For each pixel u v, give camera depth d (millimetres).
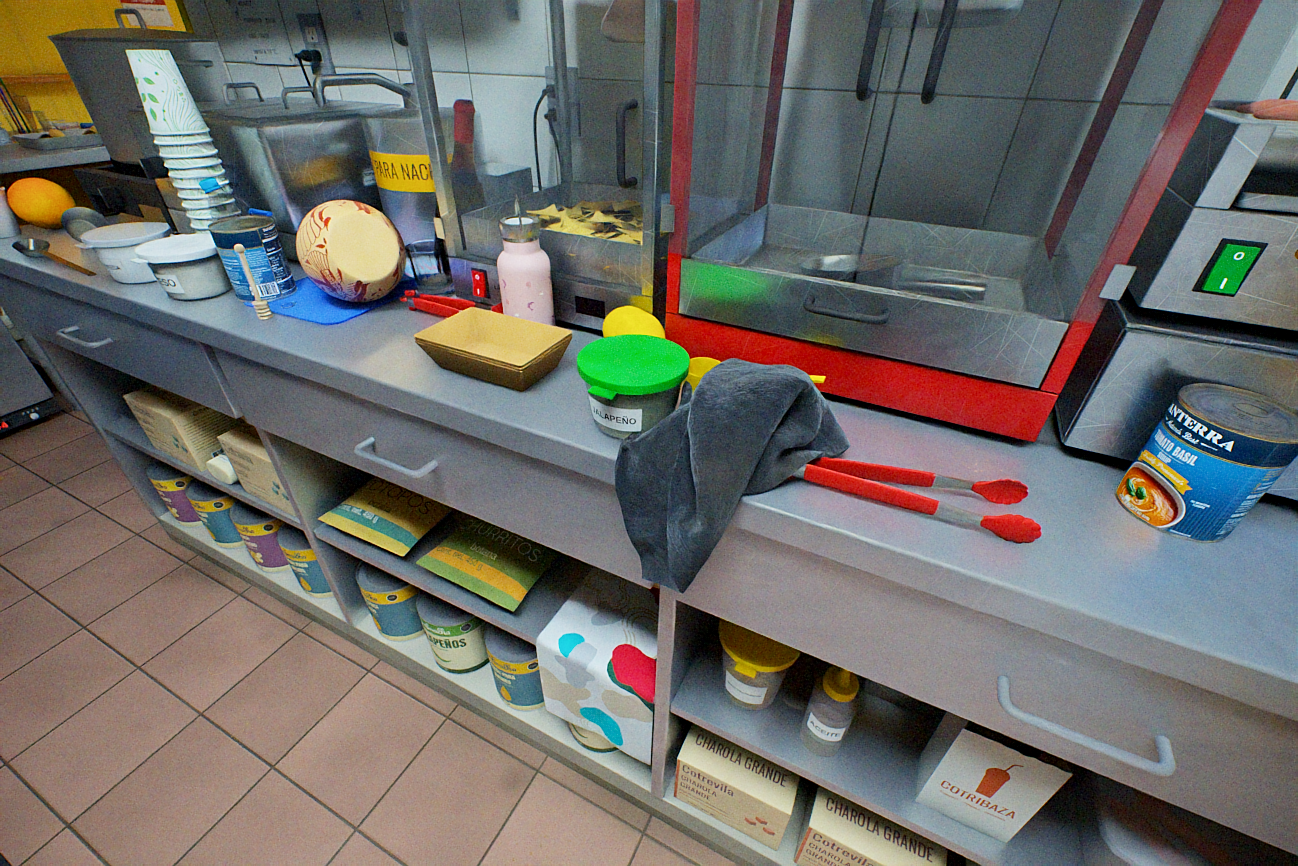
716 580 630
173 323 887
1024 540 487
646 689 885
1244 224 460
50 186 1190
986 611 477
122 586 1560
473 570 1019
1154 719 469
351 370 733
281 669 1363
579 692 979
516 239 720
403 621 1277
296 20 1266
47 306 1123
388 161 989
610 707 954
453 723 1262
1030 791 653
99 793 1134
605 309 794
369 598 1234
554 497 688
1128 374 532
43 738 1221
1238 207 463
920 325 587
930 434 632
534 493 702
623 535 664
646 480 568
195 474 1316
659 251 728
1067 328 530
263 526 1388
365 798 1134
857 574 534
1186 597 448
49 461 2010
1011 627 486
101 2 3423
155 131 888
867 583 534
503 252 745
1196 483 476
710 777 950
